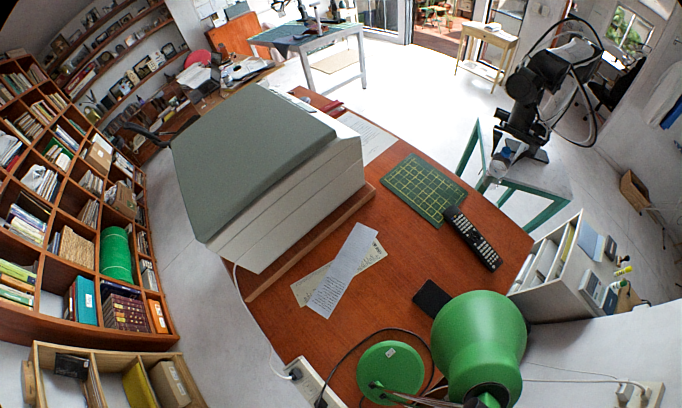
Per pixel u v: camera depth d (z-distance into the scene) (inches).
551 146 24.31
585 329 16.41
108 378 22.10
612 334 11.21
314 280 21.31
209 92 47.23
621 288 16.89
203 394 37.79
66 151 30.73
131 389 24.35
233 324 46.88
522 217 50.17
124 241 46.87
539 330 26.93
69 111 35.26
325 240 23.25
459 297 9.48
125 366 27.10
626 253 36.13
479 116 28.46
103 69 45.76
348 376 16.59
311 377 15.70
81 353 15.94
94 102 54.65
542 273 30.90
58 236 22.66
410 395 7.64
